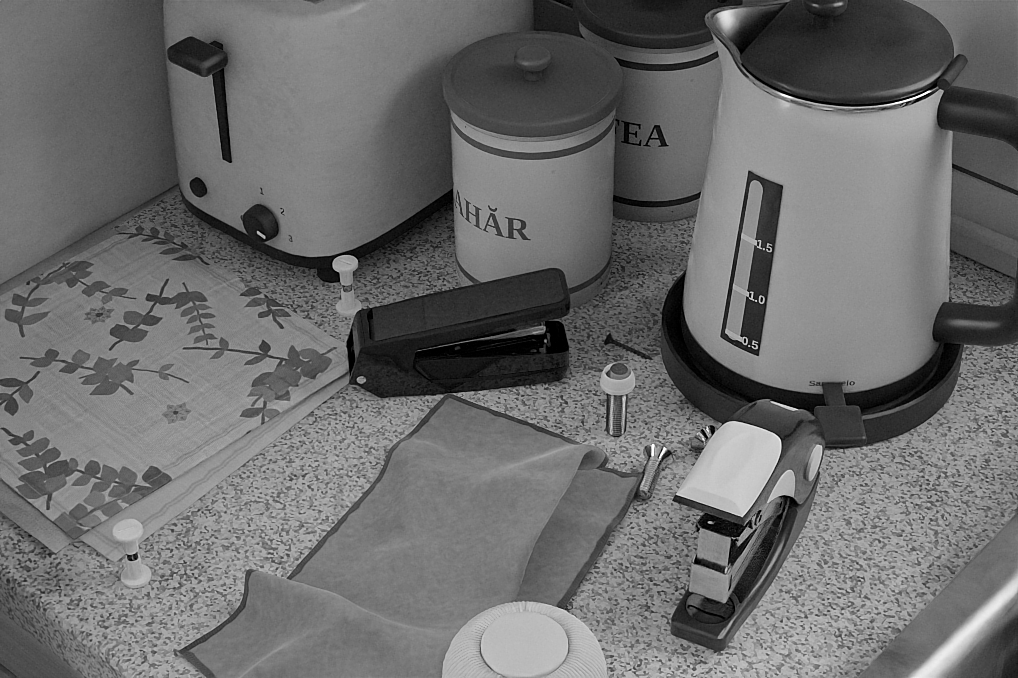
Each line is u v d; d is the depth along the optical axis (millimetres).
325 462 1109
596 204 1179
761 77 1021
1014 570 1033
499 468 1092
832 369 1091
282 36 1132
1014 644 1032
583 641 844
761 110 1029
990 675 1021
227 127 1195
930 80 1013
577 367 1173
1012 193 1223
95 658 1006
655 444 1092
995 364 1171
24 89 1193
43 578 1040
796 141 1022
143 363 1173
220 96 1181
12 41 1170
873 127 1011
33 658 1191
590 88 1151
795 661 989
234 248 1271
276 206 1205
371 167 1202
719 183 1079
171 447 1114
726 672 984
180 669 989
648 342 1191
